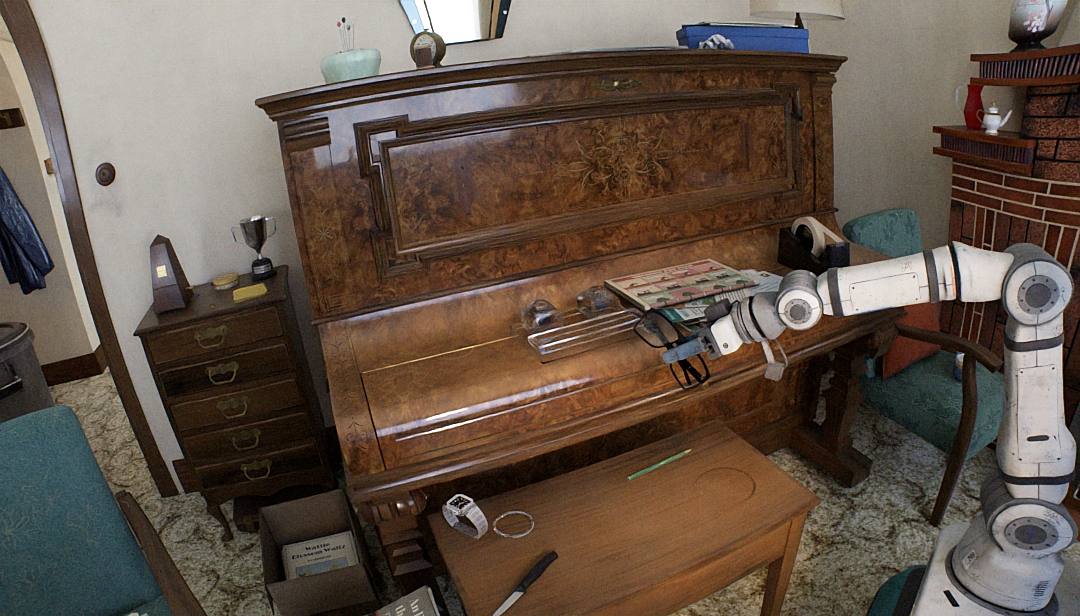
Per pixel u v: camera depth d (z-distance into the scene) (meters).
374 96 1.114
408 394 1.075
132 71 1.550
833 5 1.831
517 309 1.348
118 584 1.048
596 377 1.145
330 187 1.153
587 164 1.348
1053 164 1.322
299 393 1.722
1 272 2.732
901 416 1.602
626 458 1.203
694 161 1.447
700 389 1.246
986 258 0.637
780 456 1.959
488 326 1.310
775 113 1.496
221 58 1.663
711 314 0.898
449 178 1.247
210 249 1.837
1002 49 1.536
